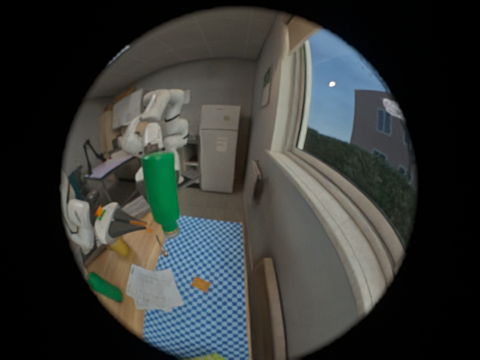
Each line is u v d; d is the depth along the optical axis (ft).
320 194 0.999
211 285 0.909
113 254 0.686
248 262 3.338
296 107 1.818
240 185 7.728
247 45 2.447
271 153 2.231
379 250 0.243
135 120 0.735
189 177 2.653
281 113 2.013
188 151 6.155
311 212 1.001
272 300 0.992
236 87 5.165
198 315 0.554
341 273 0.410
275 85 1.895
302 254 0.993
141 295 0.482
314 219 0.934
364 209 0.598
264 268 1.504
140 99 3.823
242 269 1.135
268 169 2.585
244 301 0.777
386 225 0.277
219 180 6.173
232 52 3.218
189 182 2.604
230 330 0.444
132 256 0.859
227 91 5.297
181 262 1.076
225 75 4.651
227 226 1.714
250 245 3.726
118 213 0.541
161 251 1.090
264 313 0.903
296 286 0.876
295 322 0.508
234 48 2.791
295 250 1.150
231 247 1.400
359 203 0.678
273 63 1.724
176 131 1.845
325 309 0.323
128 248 0.896
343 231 0.557
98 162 4.169
